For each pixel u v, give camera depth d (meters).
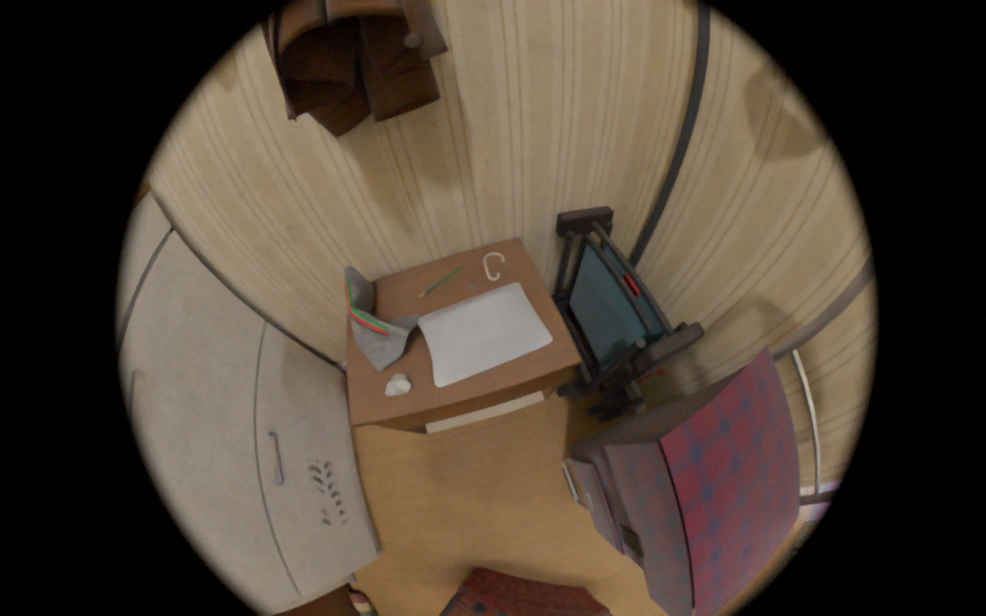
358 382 0.405
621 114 0.334
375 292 0.509
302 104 0.133
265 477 0.275
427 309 0.474
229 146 0.132
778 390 0.133
